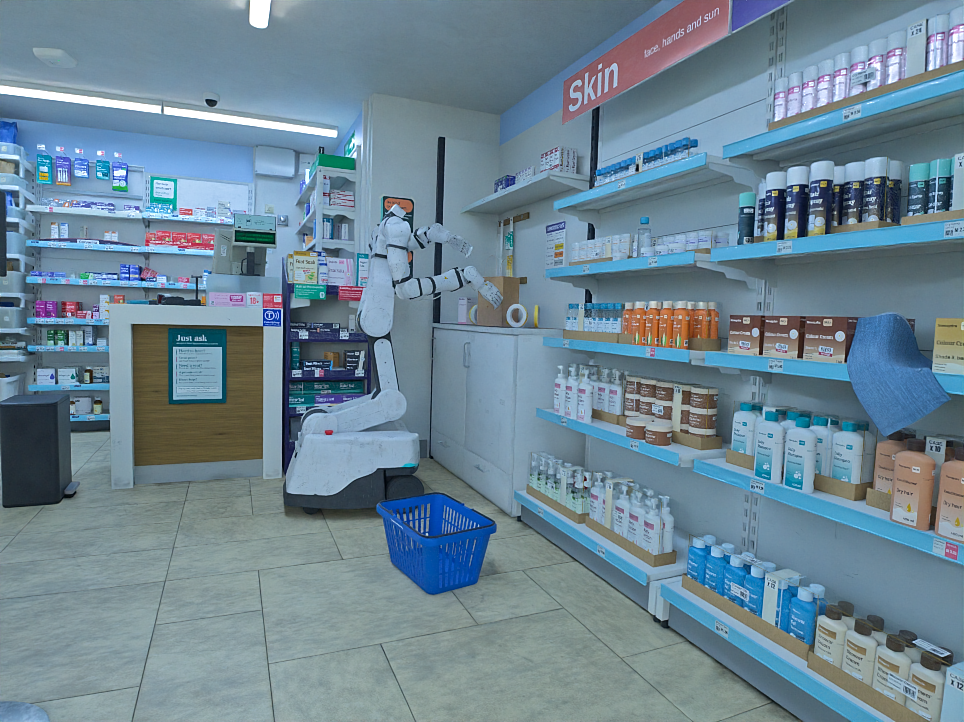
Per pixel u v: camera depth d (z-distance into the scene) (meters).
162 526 2.463
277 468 3.252
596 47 2.852
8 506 2.584
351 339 3.401
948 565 1.371
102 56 3.077
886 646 1.163
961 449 1.111
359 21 2.672
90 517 2.526
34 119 4.145
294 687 1.432
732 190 2.006
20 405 2.579
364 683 1.461
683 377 2.229
